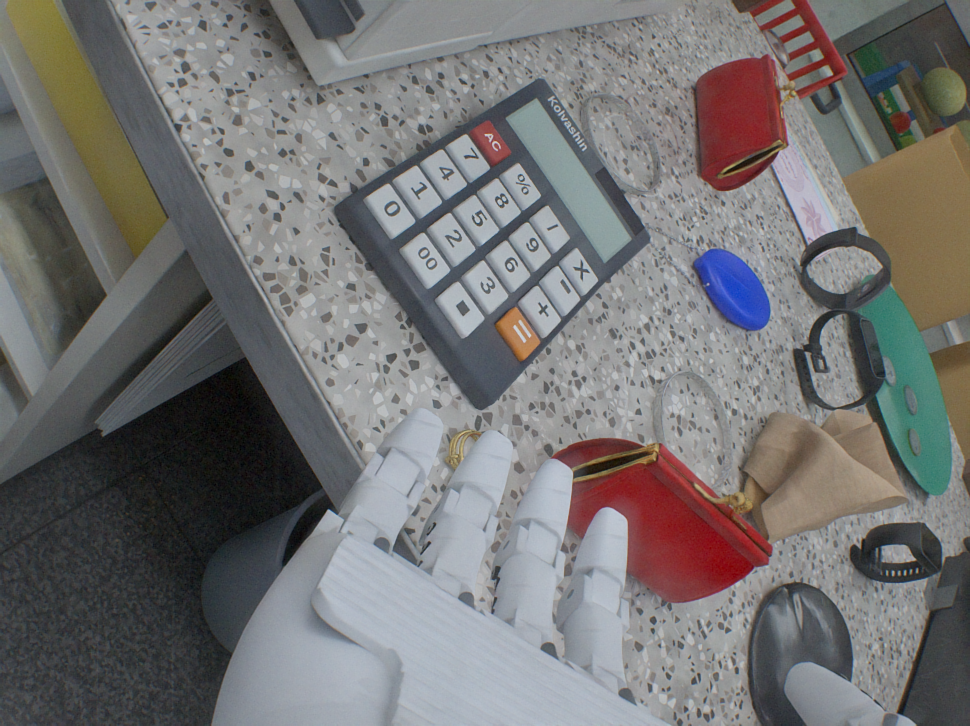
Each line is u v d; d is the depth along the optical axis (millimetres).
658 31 590
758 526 474
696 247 516
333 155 344
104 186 443
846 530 556
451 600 127
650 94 546
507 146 397
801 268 627
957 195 886
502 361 356
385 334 335
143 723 1009
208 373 774
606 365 423
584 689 125
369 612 105
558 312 387
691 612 412
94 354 481
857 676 515
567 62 489
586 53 507
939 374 1000
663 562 359
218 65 316
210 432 1218
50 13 404
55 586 991
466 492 205
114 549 1064
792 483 449
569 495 229
